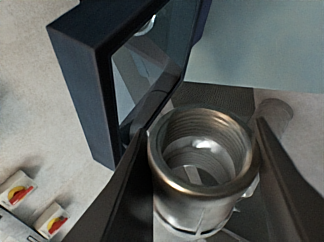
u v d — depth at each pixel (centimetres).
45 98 148.3
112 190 7.6
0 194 131.8
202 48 25.0
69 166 169.7
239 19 20.6
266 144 7.7
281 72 21.5
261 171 8.6
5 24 126.9
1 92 130.8
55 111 154.5
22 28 132.5
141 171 9.0
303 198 6.0
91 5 8.3
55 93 152.3
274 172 6.8
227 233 341.7
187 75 29.0
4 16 126.1
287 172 6.7
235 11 20.4
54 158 160.2
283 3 17.9
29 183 141.4
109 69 8.4
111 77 8.8
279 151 7.3
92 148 14.2
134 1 8.7
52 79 149.3
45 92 147.7
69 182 172.3
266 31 19.9
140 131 9.6
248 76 23.8
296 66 20.3
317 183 169.9
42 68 143.8
